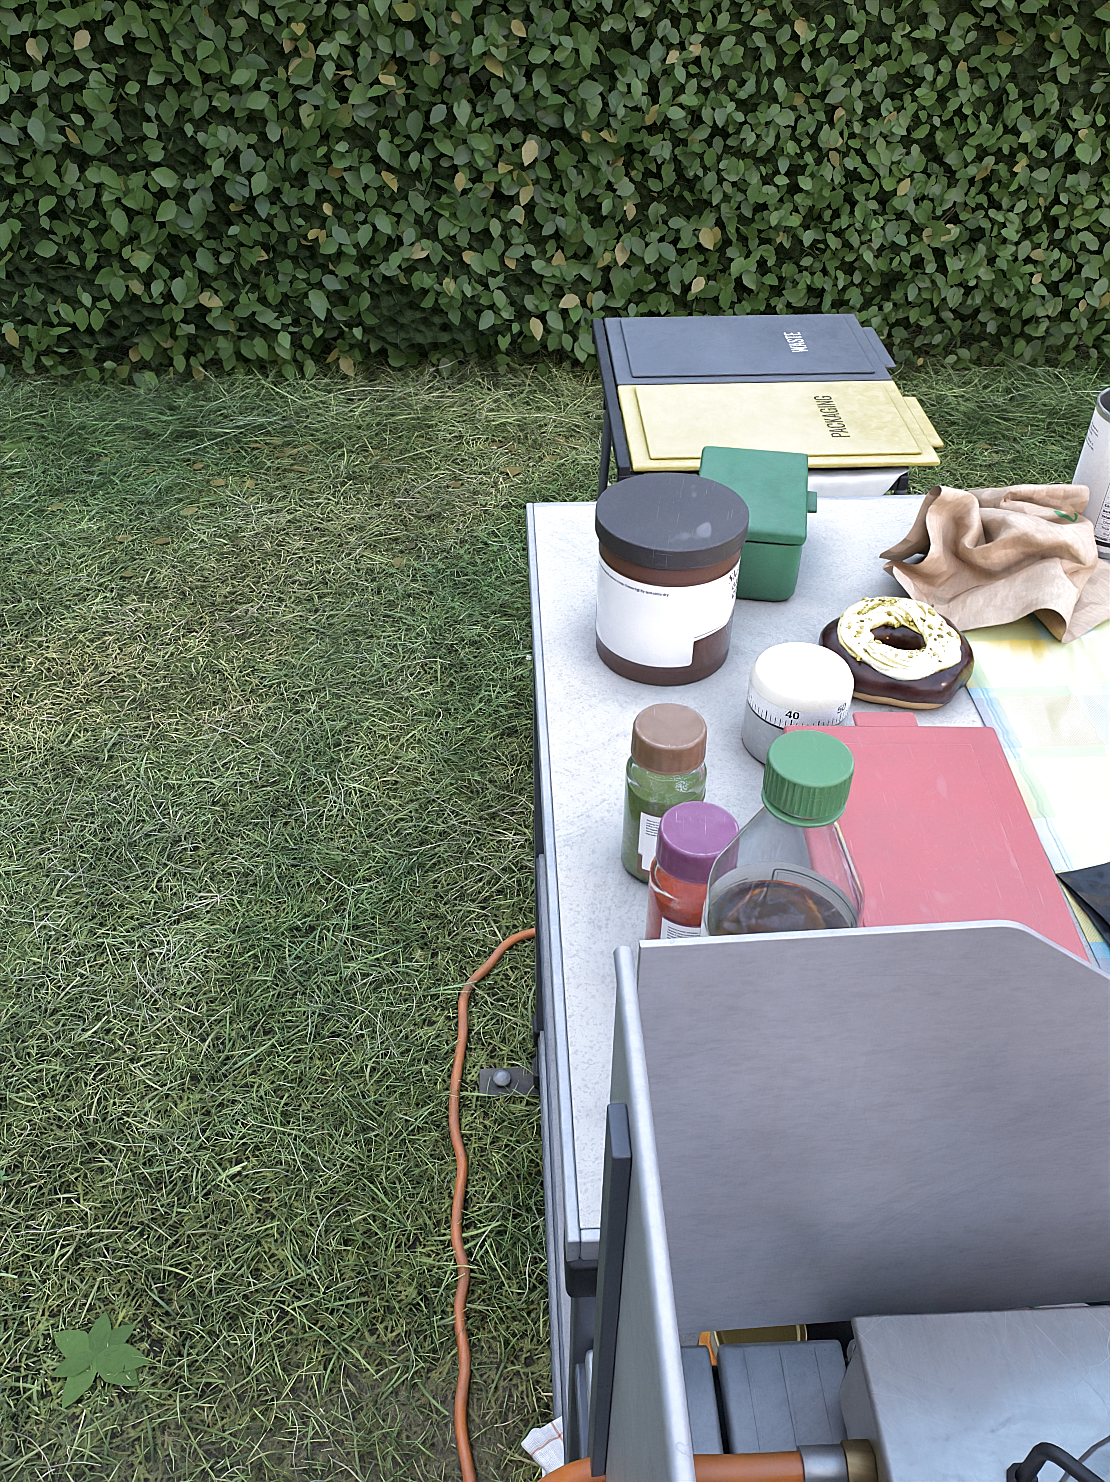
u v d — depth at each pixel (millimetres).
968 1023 421
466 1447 1189
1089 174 2686
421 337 2832
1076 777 747
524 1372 1253
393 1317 1288
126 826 1846
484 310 2795
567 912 669
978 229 2763
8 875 1777
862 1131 462
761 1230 506
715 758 764
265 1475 1182
